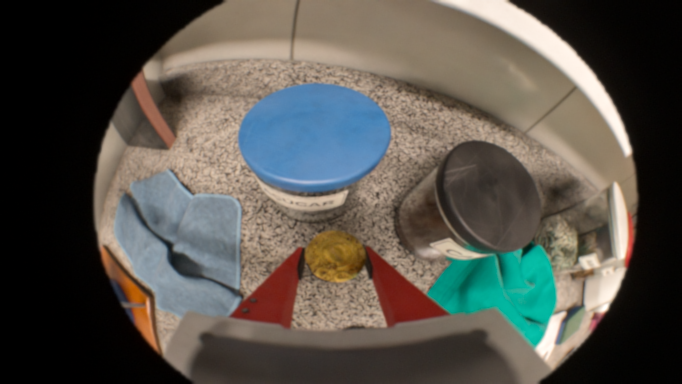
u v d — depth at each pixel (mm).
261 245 200
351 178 125
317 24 155
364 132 136
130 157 189
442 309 85
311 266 131
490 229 127
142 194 161
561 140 218
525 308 202
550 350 182
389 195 243
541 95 169
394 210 237
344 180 123
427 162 268
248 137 121
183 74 194
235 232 196
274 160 118
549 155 235
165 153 208
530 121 217
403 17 135
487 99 213
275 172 116
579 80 52
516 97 191
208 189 207
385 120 142
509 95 193
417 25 142
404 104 237
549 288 207
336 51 195
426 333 50
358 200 234
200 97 249
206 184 208
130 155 190
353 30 162
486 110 231
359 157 128
